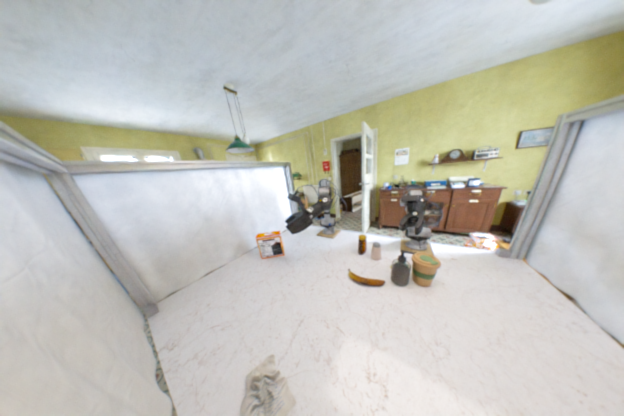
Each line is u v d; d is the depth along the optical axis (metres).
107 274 0.445
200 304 0.583
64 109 1.506
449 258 0.698
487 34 1.167
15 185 0.235
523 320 0.391
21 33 0.741
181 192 0.665
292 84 1.652
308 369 0.349
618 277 0.325
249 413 0.271
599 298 0.356
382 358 0.355
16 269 0.159
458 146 2.029
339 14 0.932
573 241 0.440
